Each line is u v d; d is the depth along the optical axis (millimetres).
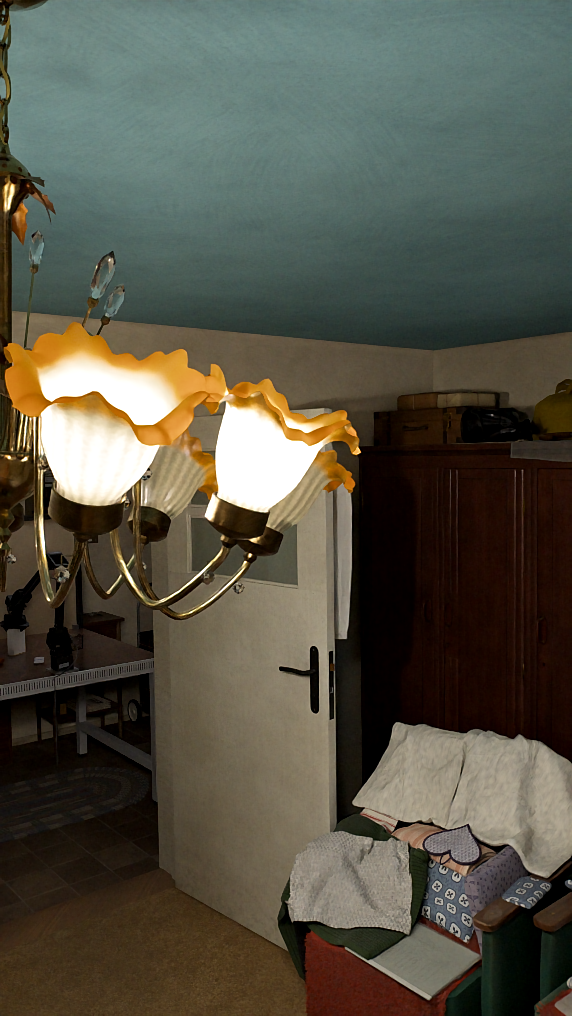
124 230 2040
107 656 4556
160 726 3805
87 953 3212
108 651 4674
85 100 1296
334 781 3013
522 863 2606
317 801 3037
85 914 3478
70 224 1980
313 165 1602
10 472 935
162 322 3441
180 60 1170
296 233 2092
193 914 3474
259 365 3867
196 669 3490
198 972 3083
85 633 5164
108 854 4013
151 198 1791
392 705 4068
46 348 685
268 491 818
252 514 830
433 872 2651
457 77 1236
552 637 3359
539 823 2734
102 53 1146
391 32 1101
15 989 3001
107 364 711
